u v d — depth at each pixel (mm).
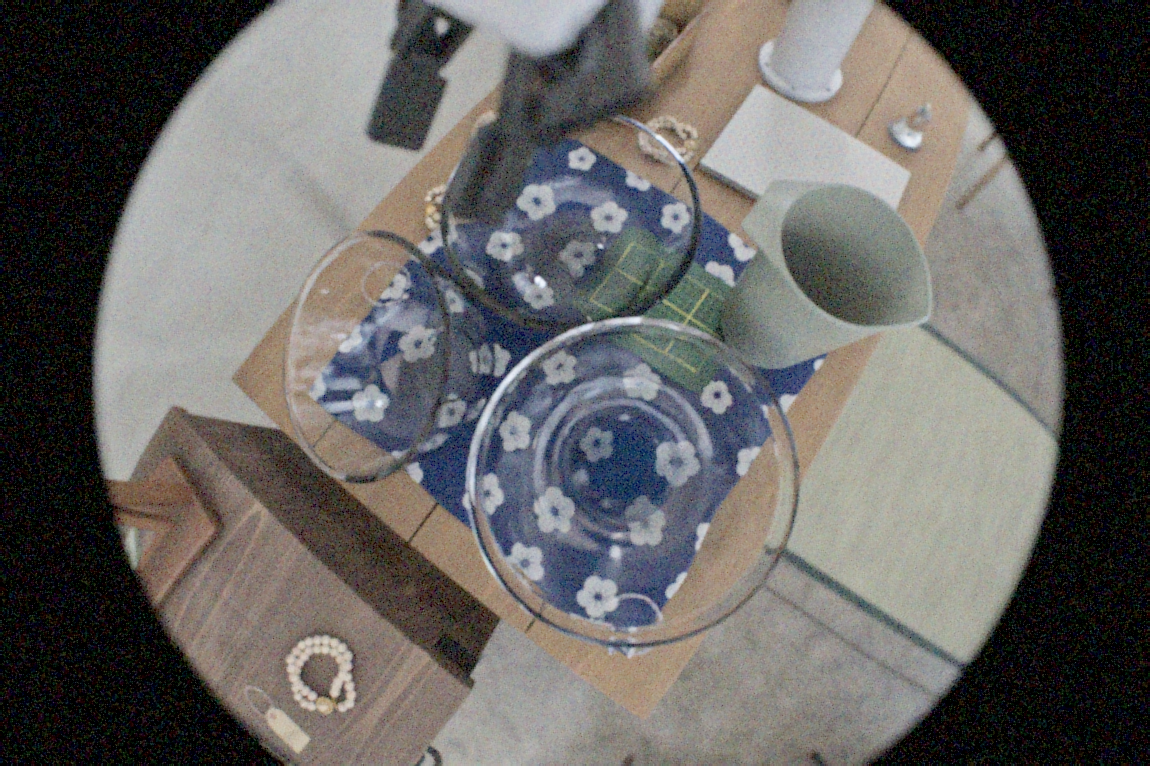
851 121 534
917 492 1127
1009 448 1146
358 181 612
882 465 1146
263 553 363
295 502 435
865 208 315
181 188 399
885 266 329
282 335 473
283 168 501
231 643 343
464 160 155
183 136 370
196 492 366
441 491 432
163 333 460
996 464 1137
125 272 374
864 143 525
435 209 497
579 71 166
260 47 374
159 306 437
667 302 473
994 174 1158
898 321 294
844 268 374
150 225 381
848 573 1085
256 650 342
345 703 328
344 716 331
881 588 1072
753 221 305
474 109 540
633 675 392
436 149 526
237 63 372
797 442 440
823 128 516
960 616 1041
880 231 320
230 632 345
